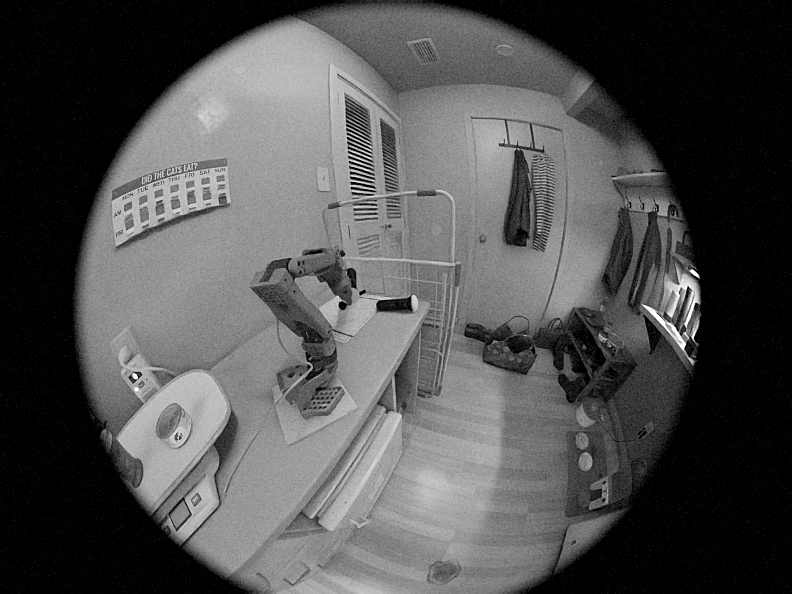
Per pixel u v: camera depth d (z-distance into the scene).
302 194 0.550
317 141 0.504
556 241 0.994
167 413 0.125
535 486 0.424
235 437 0.200
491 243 1.304
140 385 0.111
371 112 0.700
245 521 0.077
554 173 0.682
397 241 1.437
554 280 1.135
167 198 0.151
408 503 0.535
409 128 1.045
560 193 0.785
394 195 0.464
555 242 1.003
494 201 1.119
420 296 1.876
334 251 0.305
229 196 0.313
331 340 0.287
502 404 0.953
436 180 1.233
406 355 0.767
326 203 0.670
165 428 0.100
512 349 1.328
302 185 0.535
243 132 0.249
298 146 0.445
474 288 1.570
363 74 0.470
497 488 0.505
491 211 1.173
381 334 0.466
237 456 0.170
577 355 1.093
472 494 0.518
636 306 0.408
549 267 1.123
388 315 0.548
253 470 0.158
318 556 0.163
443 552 0.269
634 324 0.462
